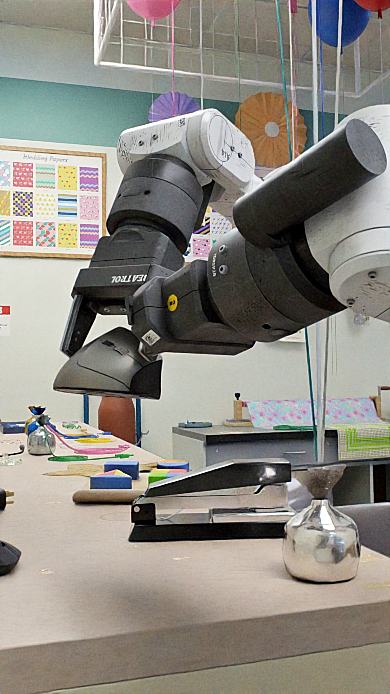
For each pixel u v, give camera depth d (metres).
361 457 3.229
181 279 0.505
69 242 3.473
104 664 0.445
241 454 3.095
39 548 0.683
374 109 0.419
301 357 3.830
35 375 3.397
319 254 0.406
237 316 0.471
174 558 0.636
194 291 0.494
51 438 1.568
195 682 0.462
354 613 0.500
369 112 0.420
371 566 0.598
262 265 0.440
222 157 0.720
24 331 3.393
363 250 0.375
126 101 3.608
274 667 0.480
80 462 1.403
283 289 0.437
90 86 3.555
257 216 0.414
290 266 0.430
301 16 3.436
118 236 0.677
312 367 3.846
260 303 0.454
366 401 3.769
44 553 0.663
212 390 3.665
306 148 3.907
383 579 0.559
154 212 0.662
